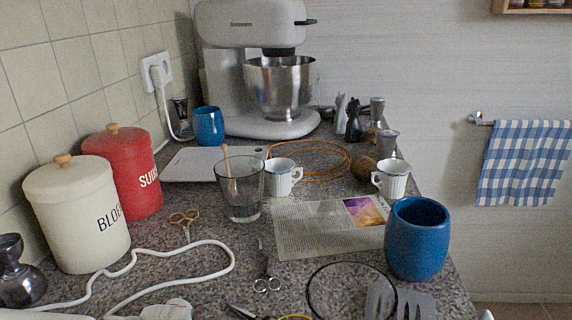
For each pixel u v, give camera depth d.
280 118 0.943
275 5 0.805
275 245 0.525
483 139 1.195
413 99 1.157
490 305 1.488
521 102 1.128
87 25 0.609
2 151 0.445
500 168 1.150
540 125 1.075
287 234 0.548
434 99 1.151
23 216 0.479
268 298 0.432
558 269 1.409
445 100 1.149
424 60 1.099
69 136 0.570
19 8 0.466
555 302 1.473
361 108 1.069
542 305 1.471
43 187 0.420
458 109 1.158
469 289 1.495
